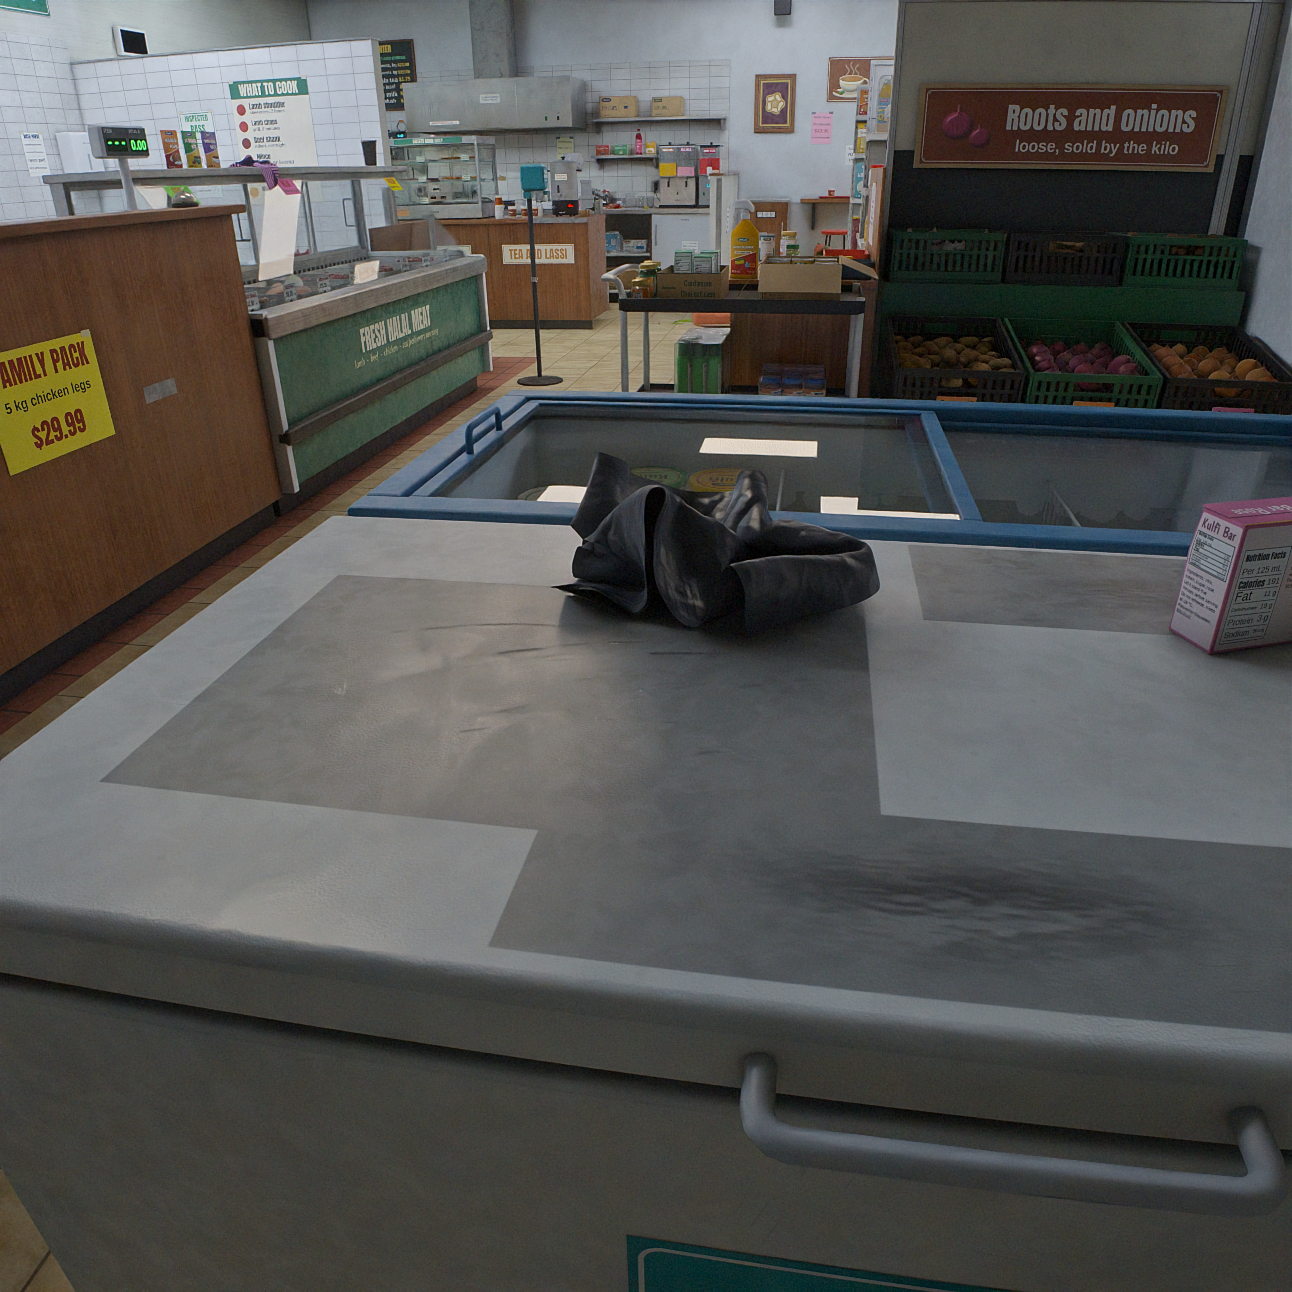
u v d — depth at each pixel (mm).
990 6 3111
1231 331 3122
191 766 613
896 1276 505
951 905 488
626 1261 544
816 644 757
